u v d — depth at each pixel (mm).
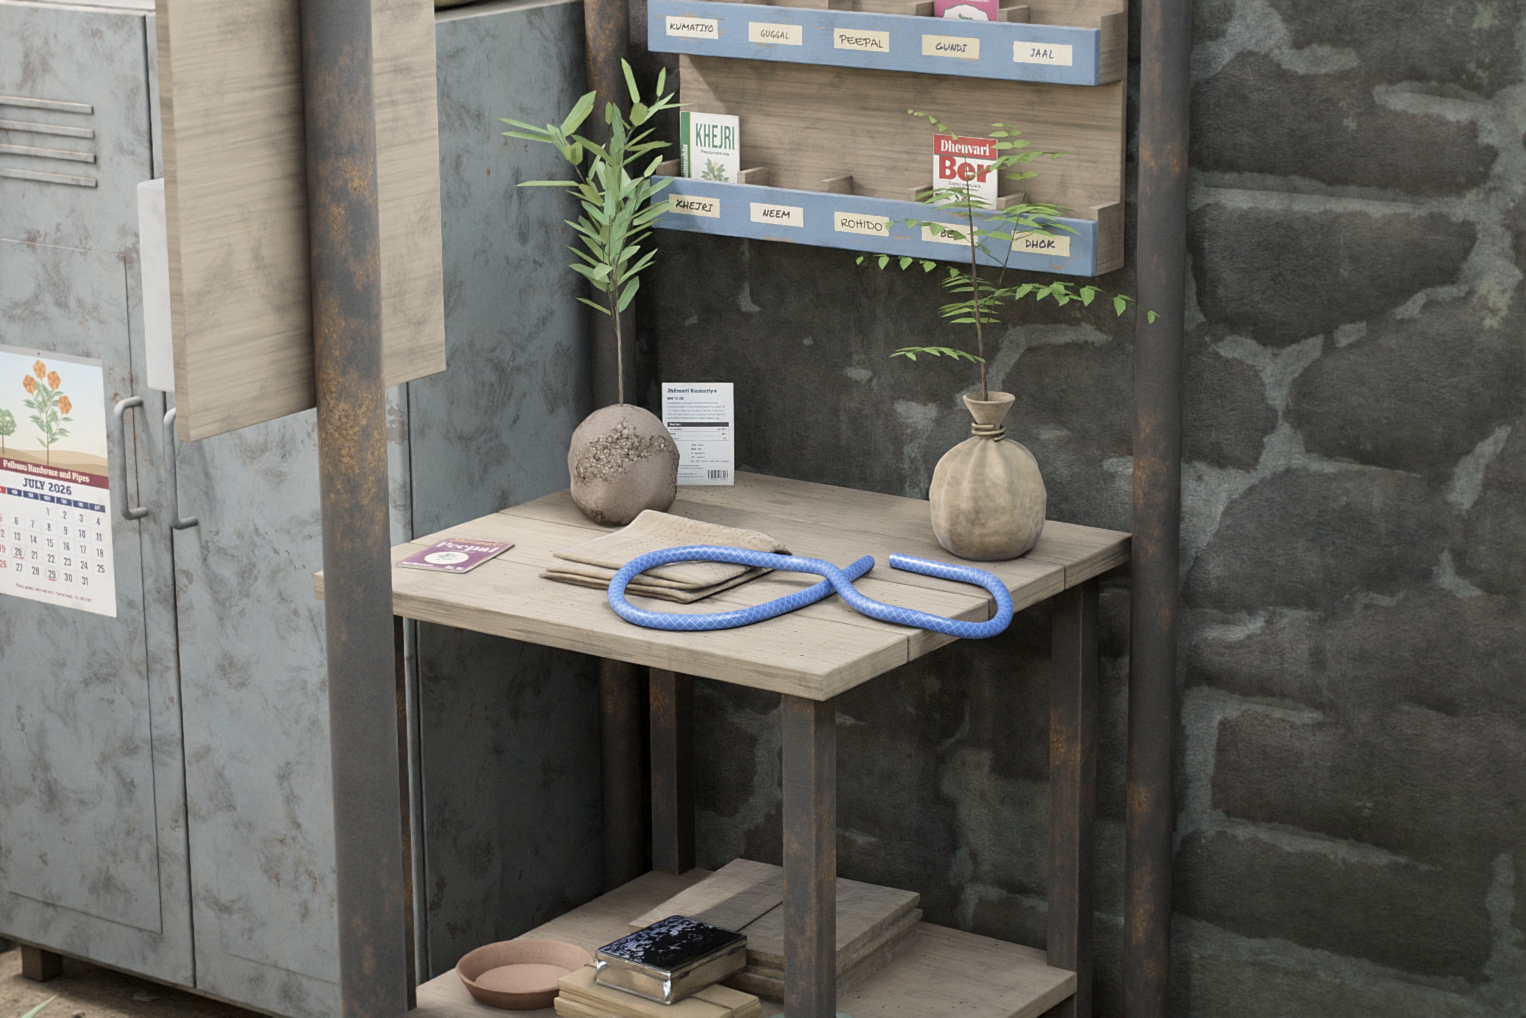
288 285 2676
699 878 4317
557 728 4345
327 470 2706
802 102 4055
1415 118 3682
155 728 4360
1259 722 3949
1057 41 3772
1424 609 3795
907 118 3977
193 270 2588
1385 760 3859
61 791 4484
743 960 3892
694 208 4099
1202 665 3973
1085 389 3979
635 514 3954
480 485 4150
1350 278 3752
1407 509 3775
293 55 2646
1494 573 3740
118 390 4267
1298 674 3898
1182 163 3748
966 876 4239
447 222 4032
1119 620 4016
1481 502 3741
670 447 3965
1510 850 3808
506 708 4253
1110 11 3797
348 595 2725
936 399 4113
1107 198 3849
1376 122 3703
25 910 4577
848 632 3548
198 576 4258
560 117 4181
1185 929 4079
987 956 4061
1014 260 3862
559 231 4210
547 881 4372
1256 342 3855
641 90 4260
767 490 4123
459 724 4180
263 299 2655
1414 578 3799
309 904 4266
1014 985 3975
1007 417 4060
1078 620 3907
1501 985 3853
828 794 3510
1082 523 4017
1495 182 3658
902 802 4249
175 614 4300
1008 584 3718
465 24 4010
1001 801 4177
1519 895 3803
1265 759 3945
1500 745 3775
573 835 4404
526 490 4226
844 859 4322
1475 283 3696
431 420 4058
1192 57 3825
